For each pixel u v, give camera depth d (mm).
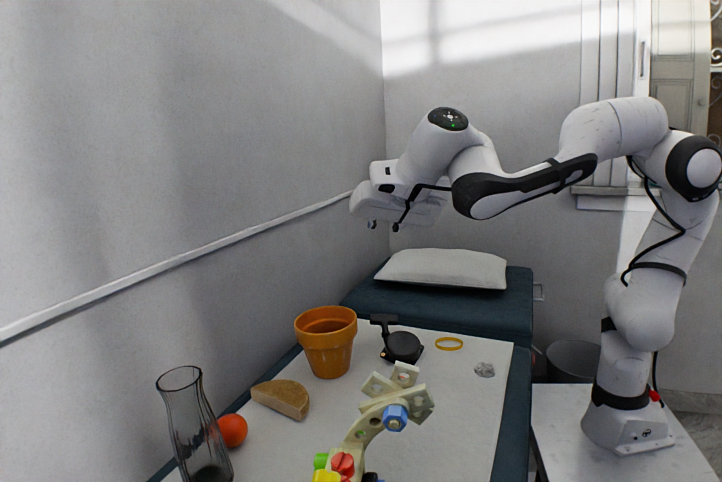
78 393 553
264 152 956
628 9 1242
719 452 1269
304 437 701
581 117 666
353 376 875
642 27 1415
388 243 1870
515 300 1209
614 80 1331
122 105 601
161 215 690
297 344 1034
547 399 1034
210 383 825
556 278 1623
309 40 1111
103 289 579
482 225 1686
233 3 813
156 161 672
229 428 657
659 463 775
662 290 715
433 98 1622
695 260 1391
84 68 534
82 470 552
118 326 619
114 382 612
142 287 661
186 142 732
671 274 714
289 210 1072
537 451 878
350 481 464
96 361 582
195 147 754
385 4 1590
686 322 1457
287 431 717
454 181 693
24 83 457
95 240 576
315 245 1216
